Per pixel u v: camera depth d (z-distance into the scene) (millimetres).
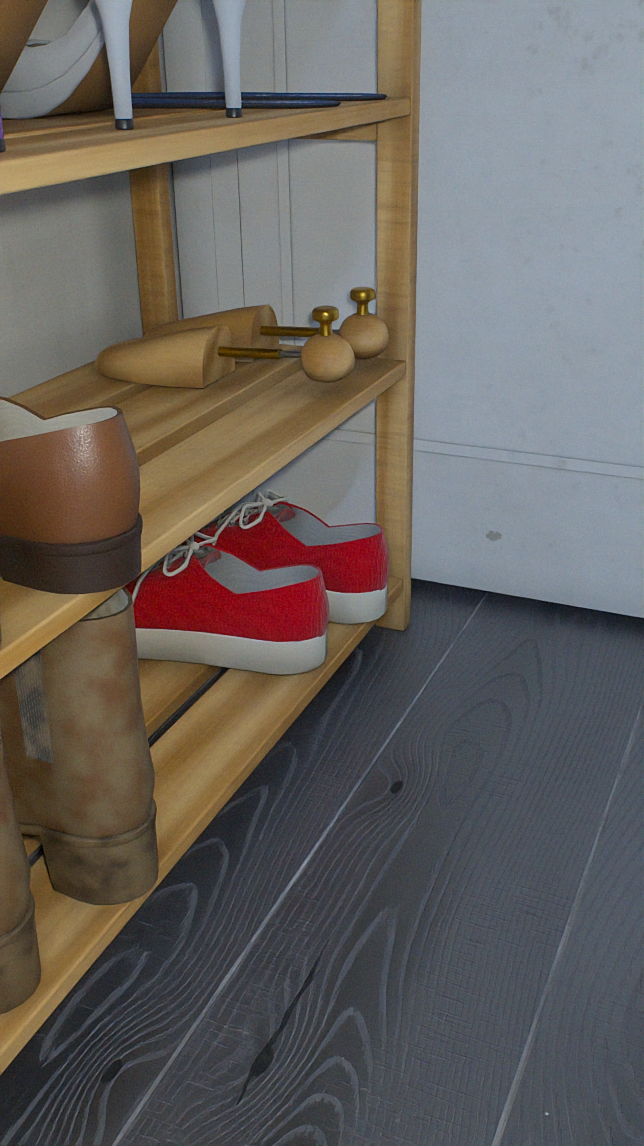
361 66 1015
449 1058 660
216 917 769
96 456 566
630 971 719
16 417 638
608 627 1133
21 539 589
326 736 965
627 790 890
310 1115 627
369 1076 649
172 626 952
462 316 1072
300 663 938
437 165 1024
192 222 1148
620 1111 626
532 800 880
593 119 955
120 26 615
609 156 961
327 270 1109
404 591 1112
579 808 870
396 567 1104
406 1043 670
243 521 1043
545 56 950
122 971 726
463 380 1098
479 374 1089
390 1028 681
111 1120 626
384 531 1092
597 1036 673
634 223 975
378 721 985
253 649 937
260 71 1055
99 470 568
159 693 919
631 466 1063
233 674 945
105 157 553
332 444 1187
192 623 946
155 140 590
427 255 1062
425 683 1042
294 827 855
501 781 903
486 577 1177
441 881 798
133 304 1133
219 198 1125
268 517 1028
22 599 591
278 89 1053
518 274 1034
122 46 620
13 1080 651
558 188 989
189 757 837
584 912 767
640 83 929
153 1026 685
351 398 908
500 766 922
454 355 1091
